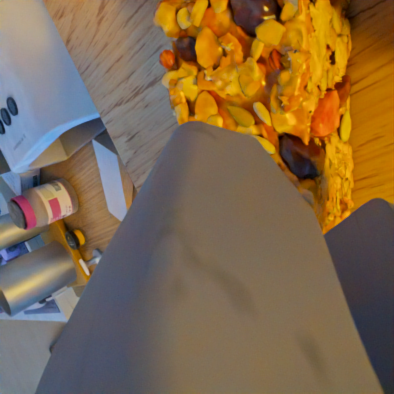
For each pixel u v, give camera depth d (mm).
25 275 543
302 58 93
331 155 114
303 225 50
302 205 55
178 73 124
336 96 111
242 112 113
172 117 187
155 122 197
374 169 127
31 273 549
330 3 111
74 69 321
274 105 104
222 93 117
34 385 1984
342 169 124
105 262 59
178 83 125
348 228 91
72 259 593
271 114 107
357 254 84
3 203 787
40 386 74
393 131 119
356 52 117
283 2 93
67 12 215
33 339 2041
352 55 119
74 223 568
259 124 112
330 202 118
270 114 108
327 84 109
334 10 104
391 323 70
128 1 178
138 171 225
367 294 76
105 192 447
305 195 109
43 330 2087
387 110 118
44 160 469
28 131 345
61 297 793
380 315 72
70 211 524
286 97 100
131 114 209
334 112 111
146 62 185
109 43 199
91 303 51
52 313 845
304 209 54
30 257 568
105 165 404
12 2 307
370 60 116
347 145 123
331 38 106
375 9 110
